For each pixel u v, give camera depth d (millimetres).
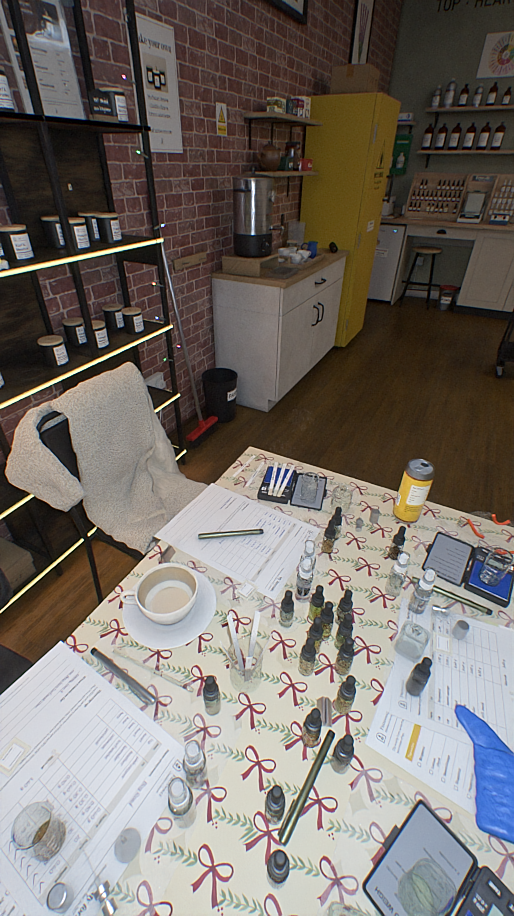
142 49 1593
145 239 1591
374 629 698
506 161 4182
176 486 1420
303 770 536
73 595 1600
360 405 2873
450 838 479
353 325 3722
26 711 587
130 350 1985
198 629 678
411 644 674
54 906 415
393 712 591
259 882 452
